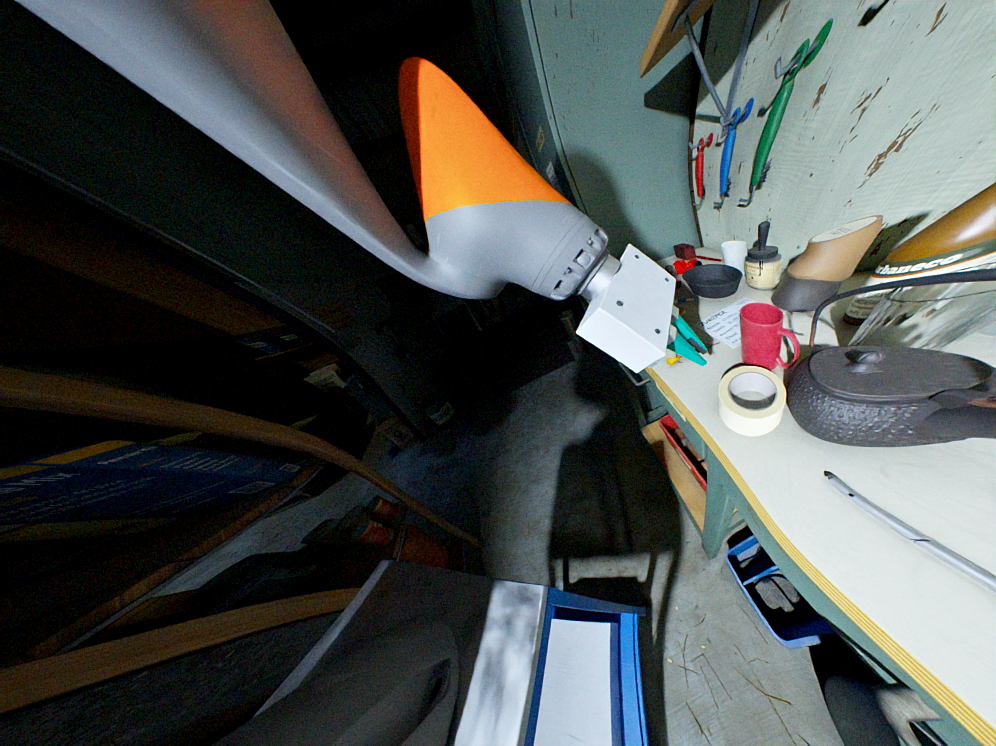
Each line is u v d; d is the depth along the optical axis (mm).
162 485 596
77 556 675
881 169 461
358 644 316
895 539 213
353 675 228
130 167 1407
